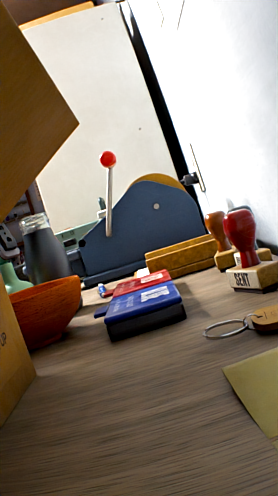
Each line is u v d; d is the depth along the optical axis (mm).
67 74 1233
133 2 1126
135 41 1419
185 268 634
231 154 707
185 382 241
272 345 252
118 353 342
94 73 1233
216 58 587
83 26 1223
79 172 1251
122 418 218
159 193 841
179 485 143
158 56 1072
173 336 342
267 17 364
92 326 477
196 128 926
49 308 420
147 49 1215
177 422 195
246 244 396
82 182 1253
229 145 700
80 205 1257
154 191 841
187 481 144
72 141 1245
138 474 158
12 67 174
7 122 214
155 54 1107
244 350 260
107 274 836
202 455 159
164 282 495
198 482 141
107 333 422
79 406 252
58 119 282
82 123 1242
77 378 308
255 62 448
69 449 197
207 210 1155
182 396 223
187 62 777
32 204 3696
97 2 2557
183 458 161
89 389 277
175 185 852
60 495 155
